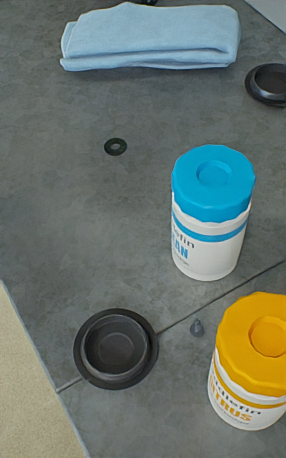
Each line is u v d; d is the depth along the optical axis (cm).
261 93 51.7
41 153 50.4
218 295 40.9
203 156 35.2
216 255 37.9
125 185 47.5
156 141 50.3
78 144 50.7
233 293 40.9
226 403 32.2
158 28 53.6
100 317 40.0
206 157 35.2
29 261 43.7
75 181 48.2
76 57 54.2
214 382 32.4
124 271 42.6
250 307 28.9
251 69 55.2
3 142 51.5
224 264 39.6
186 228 36.1
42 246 44.4
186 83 54.6
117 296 41.4
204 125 51.1
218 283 41.5
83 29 54.7
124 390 37.2
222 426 35.4
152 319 40.1
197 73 55.4
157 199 46.4
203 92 53.7
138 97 53.9
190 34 52.7
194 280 41.7
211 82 54.5
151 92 54.2
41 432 122.1
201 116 51.8
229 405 32.0
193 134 50.5
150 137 50.7
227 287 41.2
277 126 50.4
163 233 44.4
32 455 119.4
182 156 35.4
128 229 44.8
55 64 57.6
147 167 48.6
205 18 53.4
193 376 37.5
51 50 59.0
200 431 35.3
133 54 53.5
